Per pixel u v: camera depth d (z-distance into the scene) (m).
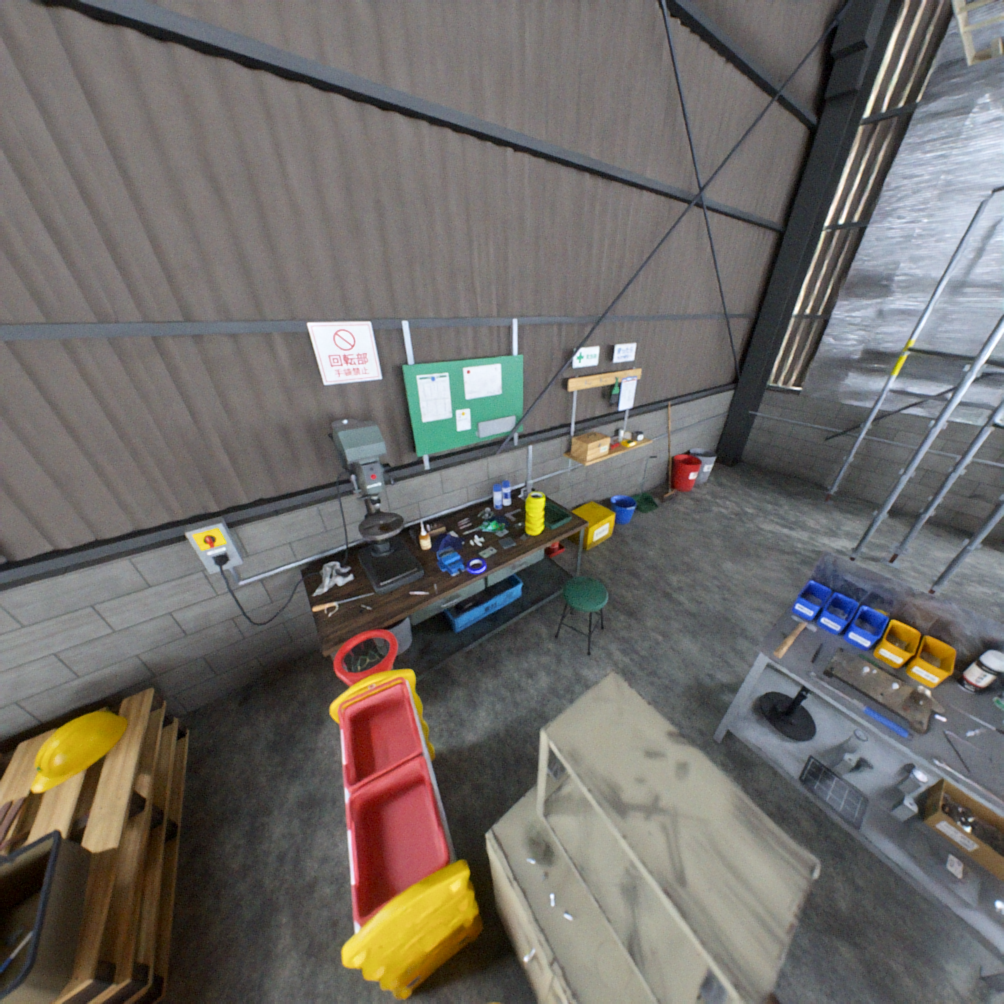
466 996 1.268
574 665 2.435
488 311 2.391
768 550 3.605
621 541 3.719
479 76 1.830
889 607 1.659
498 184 2.110
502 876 0.944
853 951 1.364
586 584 2.508
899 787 1.657
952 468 2.926
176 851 1.581
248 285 1.614
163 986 1.269
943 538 3.821
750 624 2.763
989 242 3.287
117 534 1.673
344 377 1.925
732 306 4.317
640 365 3.662
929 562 3.458
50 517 1.514
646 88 2.422
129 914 1.243
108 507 1.628
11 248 1.209
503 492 2.785
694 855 0.588
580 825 0.946
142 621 1.798
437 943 1.149
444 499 2.673
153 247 1.406
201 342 1.589
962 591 3.107
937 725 1.332
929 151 3.398
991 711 1.380
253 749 1.961
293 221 1.622
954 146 3.281
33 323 1.303
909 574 3.299
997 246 3.260
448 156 1.872
